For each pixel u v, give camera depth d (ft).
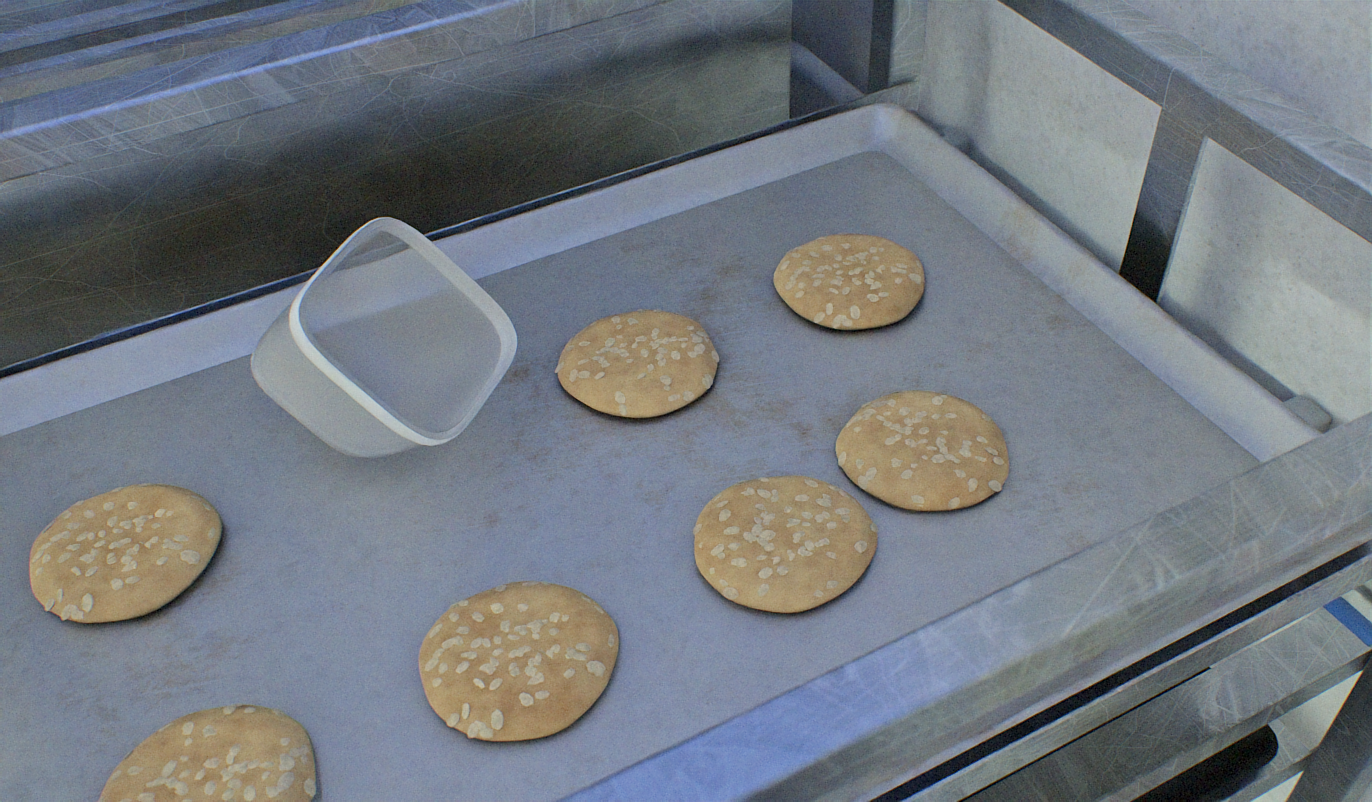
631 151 2.802
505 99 2.577
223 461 2.121
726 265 2.459
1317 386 2.438
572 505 2.045
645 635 1.871
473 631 1.825
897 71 2.760
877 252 2.405
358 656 1.852
